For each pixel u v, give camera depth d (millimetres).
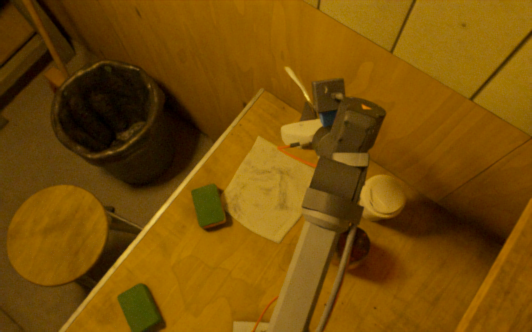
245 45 1016
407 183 1061
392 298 929
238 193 1008
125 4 1302
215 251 968
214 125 1777
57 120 1522
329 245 484
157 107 1525
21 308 1765
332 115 607
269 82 1097
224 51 1119
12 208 1899
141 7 1239
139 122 1982
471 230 971
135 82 1629
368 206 874
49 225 1259
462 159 824
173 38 1276
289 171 1022
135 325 893
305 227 493
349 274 946
